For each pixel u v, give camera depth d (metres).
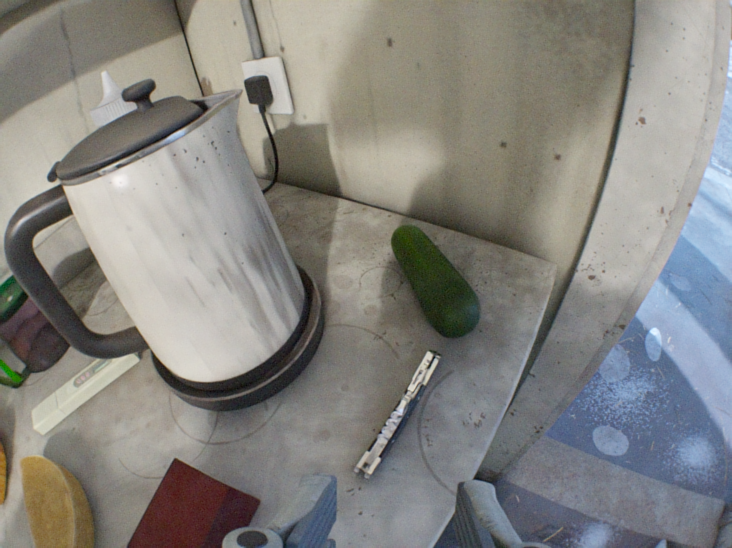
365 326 0.319
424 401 0.256
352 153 0.452
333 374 0.286
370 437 0.241
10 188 0.340
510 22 0.235
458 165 0.368
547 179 0.311
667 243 0.256
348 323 0.325
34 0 0.247
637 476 0.771
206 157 0.185
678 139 0.189
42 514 0.167
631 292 0.300
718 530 0.453
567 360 0.418
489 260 0.358
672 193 0.217
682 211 0.229
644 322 1.186
